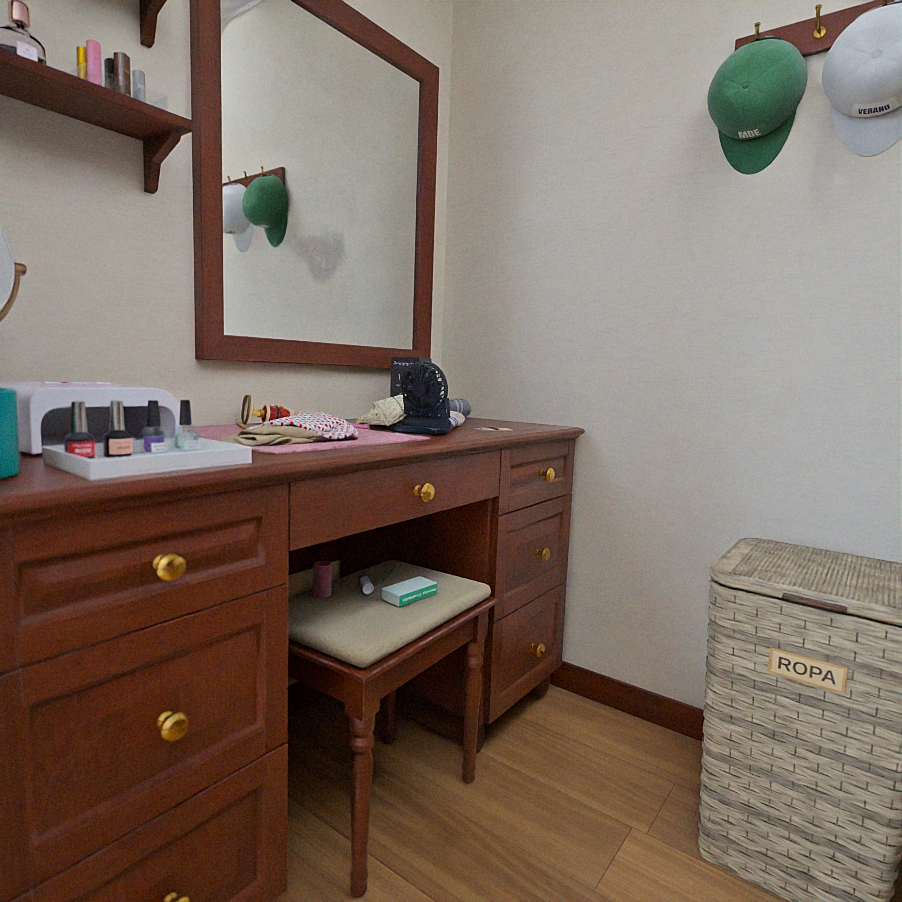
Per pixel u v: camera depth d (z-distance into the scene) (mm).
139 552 686
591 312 1582
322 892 1018
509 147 1692
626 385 1540
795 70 1196
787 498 1338
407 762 1363
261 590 829
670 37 1413
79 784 654
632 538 1561
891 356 1206
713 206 1384
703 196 1396
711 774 1093
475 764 1365
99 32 1037
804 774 998
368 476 967
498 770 1347
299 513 860
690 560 1476
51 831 641
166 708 727
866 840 956
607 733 1503
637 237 1495
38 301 1004
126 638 678
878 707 925
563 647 1709
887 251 1198
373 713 972
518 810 1226
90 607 645
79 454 738
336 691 997
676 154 1425
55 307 1025
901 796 922
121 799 695
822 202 1257
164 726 698
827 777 977
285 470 811
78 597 640
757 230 1334
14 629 588
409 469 1047
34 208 987
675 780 1335
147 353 1158
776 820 1034
